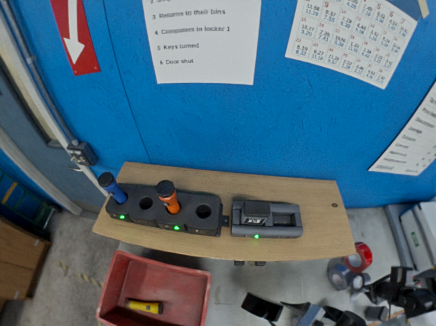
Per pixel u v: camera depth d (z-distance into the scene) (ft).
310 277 1.740
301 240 1.358
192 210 1.344
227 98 1.200
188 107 1.288
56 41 0.796
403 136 1.147
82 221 4.793
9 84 1.267
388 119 1.082
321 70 0.933
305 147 1.487
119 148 1.751
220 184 1.757
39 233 4.089
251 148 1.573
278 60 0.939
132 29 0.825
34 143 2.273
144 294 1.554
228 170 1.865
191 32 0.849
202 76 1.076
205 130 1.457
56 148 2.287
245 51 0.919
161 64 1.018
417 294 0.572
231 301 1.588
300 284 1.691
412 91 0.819
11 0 0.434
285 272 1.814
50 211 4.775
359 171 1.667
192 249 1.301
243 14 0.747
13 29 0.557
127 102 1.275
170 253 1.953
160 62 1.006
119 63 1.008
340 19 0.650
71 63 0.956
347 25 0.663
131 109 1.343
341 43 0.759
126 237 1.314
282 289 1.667
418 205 1.670
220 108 1.273
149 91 1.192
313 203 1.618
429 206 1.592
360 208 2.402
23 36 0.656
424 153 1.236
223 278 1.778
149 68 1.046
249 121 1.340
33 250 3.071
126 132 1.549
